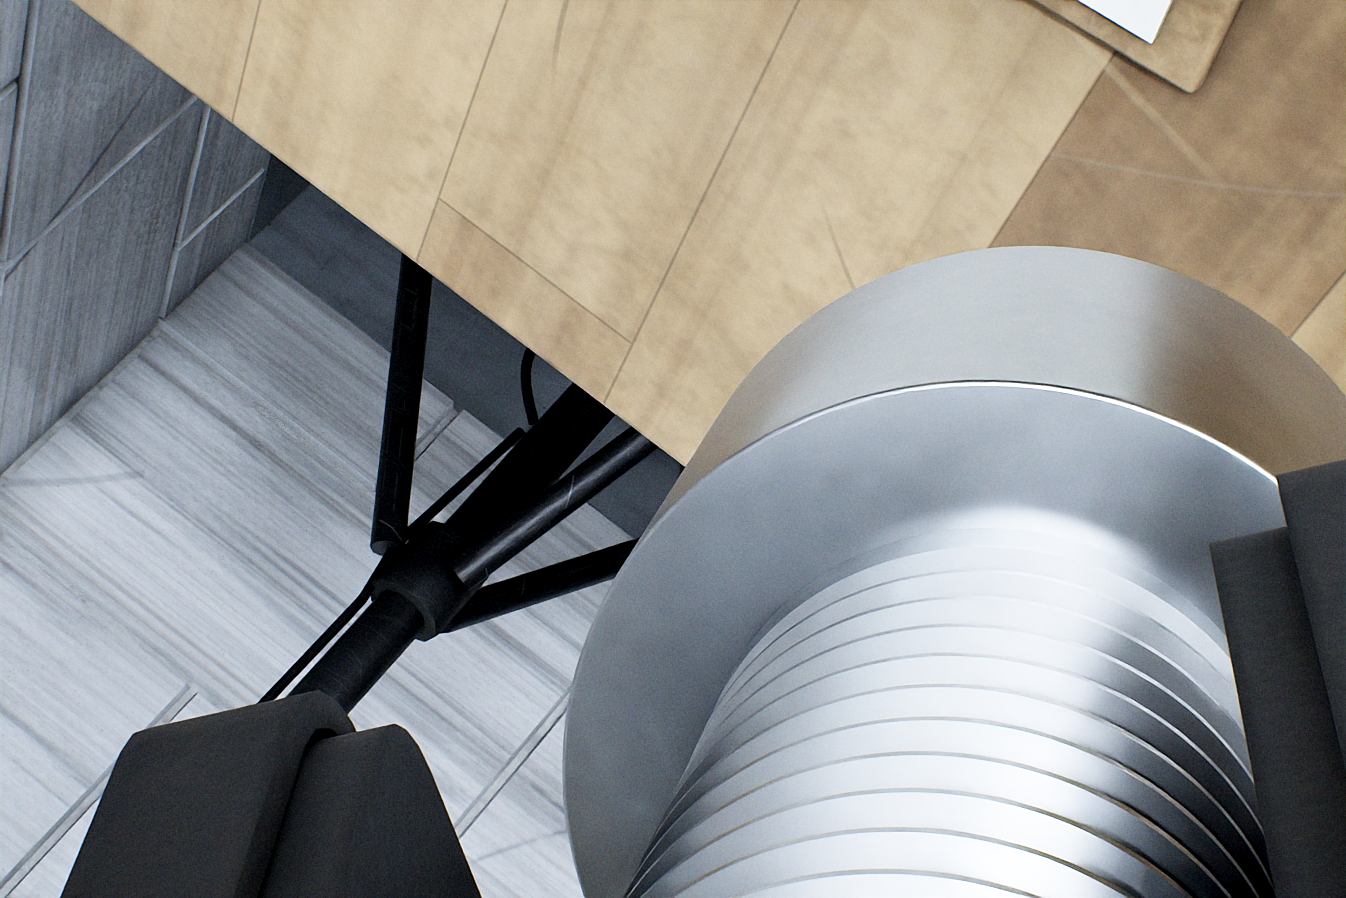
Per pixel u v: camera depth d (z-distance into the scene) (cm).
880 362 10.0
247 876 7.2
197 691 198.8
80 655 197.1
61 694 195.3
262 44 52.6
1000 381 9.5
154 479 205.0
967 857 7.3
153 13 53.9
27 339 187.8
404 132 51.8
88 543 201.2
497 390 215.7
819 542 9.7
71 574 199.8
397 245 54.4
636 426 53.8
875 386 9.6
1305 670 6.8
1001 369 9.6
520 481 167.6
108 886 7.3
